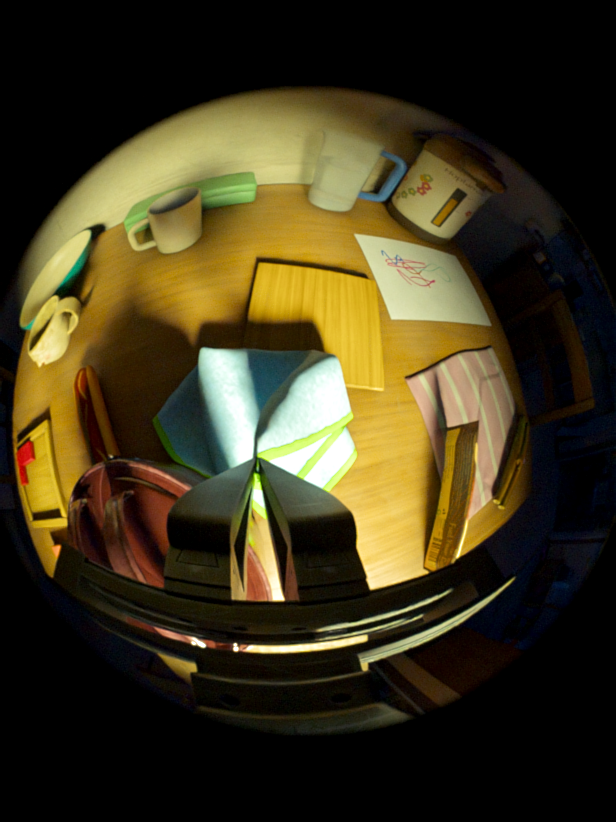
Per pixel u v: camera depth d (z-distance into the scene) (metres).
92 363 0.231
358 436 0.278
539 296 0.534
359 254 0.331
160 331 0.257
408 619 0.064
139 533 0.123
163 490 0.138
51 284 0.211
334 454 0.264
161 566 0.122
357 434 0.278
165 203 0.214
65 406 0.212
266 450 0.160
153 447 0.235
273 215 0.321
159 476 0.139
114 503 0.106
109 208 0.216
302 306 0.279
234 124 0.140
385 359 0.302
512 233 0.437
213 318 0.272
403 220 0.356
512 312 0.728
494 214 0.380
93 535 0.112
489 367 0.341
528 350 0.697
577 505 1.517
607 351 0.657
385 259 0.338
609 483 0.874
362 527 0.260
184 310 0.267
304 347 0.270
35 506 0.151
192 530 0.061
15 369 0.642
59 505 0.170
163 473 0.139
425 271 0.352
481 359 0.339
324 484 0.260
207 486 0.087
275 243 0.308
